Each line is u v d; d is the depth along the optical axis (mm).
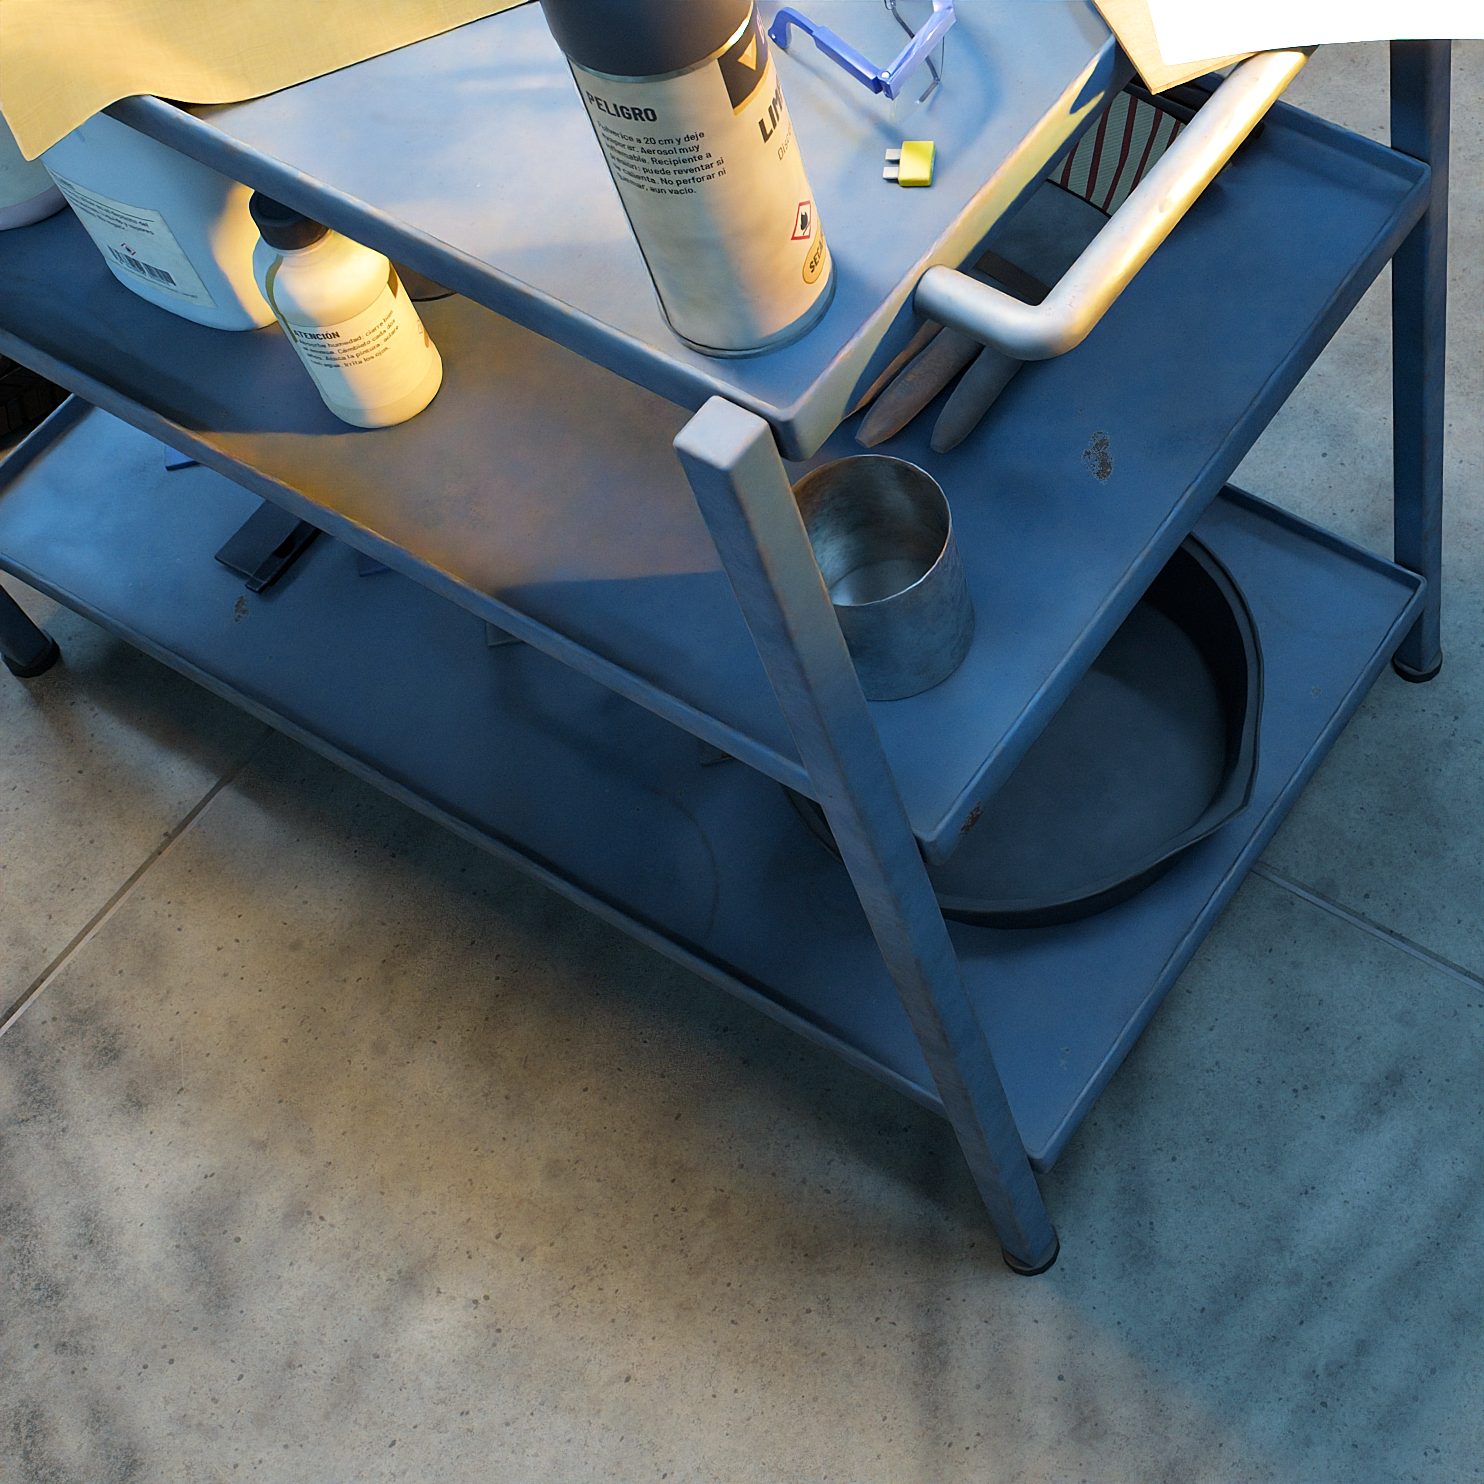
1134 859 1655
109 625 1753
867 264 970
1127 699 1719
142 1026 1741
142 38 1033
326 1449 1589
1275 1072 1716
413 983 1756
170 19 1041
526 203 988
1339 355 2039
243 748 1856
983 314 940
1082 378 1349
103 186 1282
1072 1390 1604
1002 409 1338
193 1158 1690
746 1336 1624
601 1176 1681
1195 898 1644
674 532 1299
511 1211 1669
